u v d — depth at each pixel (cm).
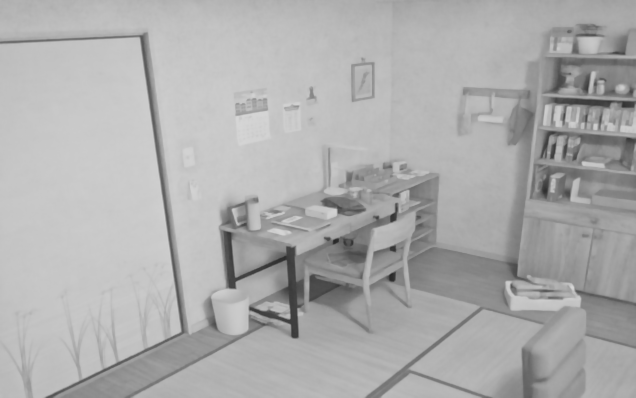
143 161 303.1
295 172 388.9
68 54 261.5
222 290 355.8
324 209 357.5
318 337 344.4
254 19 332.9
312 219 350.0
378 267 348.0
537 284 379.0
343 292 399.2
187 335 349.7
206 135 326.3
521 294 368.6
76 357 300.0
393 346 333.4
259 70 344.5
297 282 415.7
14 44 243.8
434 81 427.4
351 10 393.6
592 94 352.5
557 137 379.8
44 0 246.0
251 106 346.2
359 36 406.2
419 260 448.0
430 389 294.7
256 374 310.2
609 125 350.8
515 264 437.2
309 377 306.6
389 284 409.5
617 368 308.5
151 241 318.4
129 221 305.1
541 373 228.5
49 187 269.0
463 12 399.1
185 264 336.3
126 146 293.7
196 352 331.7
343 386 298.6
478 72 406.9
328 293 398.3
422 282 411.4
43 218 270.2
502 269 429.3
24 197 261.5
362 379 304.0
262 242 336.8
